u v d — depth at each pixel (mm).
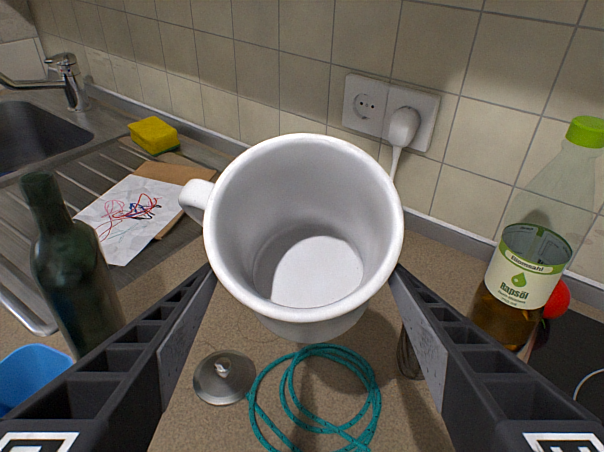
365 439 411
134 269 588
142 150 867
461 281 596
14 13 1057
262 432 418
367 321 534
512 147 540
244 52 727
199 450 403
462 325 133
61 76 948
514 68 496
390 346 505
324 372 474
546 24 458
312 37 635
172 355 129
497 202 588
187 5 752
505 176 564
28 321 511
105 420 88
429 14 523
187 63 825
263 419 425
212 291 185
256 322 526
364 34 584
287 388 457
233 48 737
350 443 408
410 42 553
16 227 663
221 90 806
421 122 585
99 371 115
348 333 518
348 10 581
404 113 568
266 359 485
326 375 471
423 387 463
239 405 440
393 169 623
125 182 764
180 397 444
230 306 545
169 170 803
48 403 97
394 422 431
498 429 88
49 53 1126
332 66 638
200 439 411
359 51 601
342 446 410
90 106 1013
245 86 764
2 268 582
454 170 603
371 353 496
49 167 805
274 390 454
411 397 453
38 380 393
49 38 1089
